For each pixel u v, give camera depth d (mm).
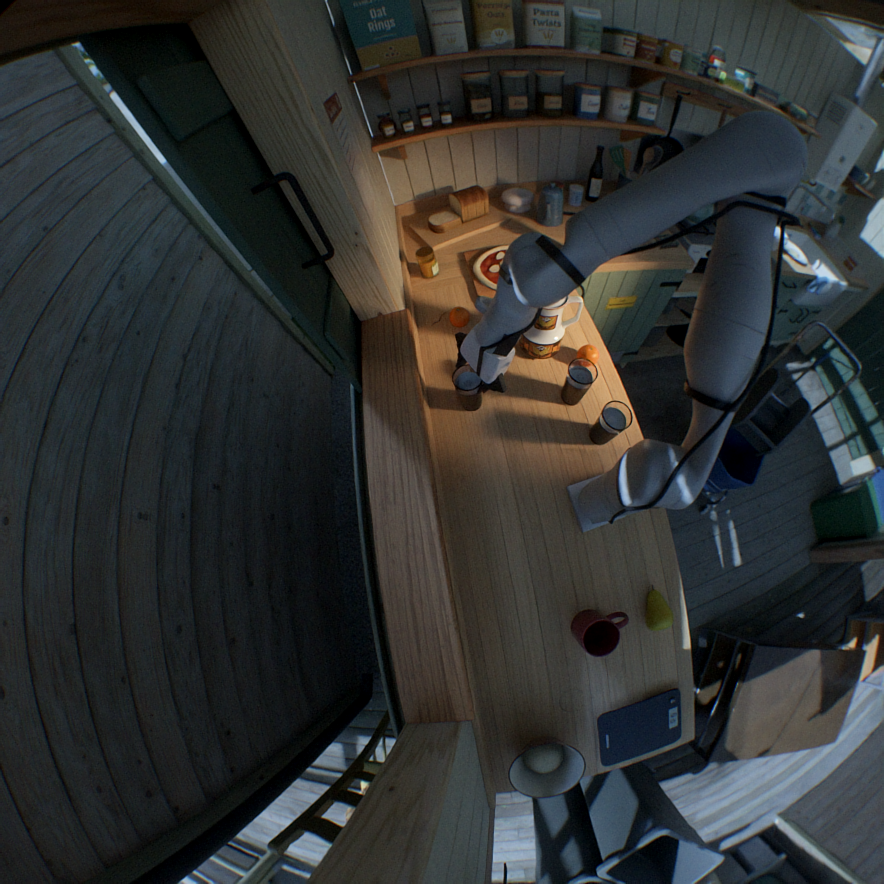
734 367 229
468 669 528
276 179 270
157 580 545
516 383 772
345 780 696
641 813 428
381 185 783
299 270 414
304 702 914
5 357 185
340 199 376
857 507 783
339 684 1197
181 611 583
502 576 634
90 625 312
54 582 261
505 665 569
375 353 623
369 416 576
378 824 165
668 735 420
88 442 418
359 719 1281
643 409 1593
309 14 166
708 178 152
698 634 1156
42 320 267
